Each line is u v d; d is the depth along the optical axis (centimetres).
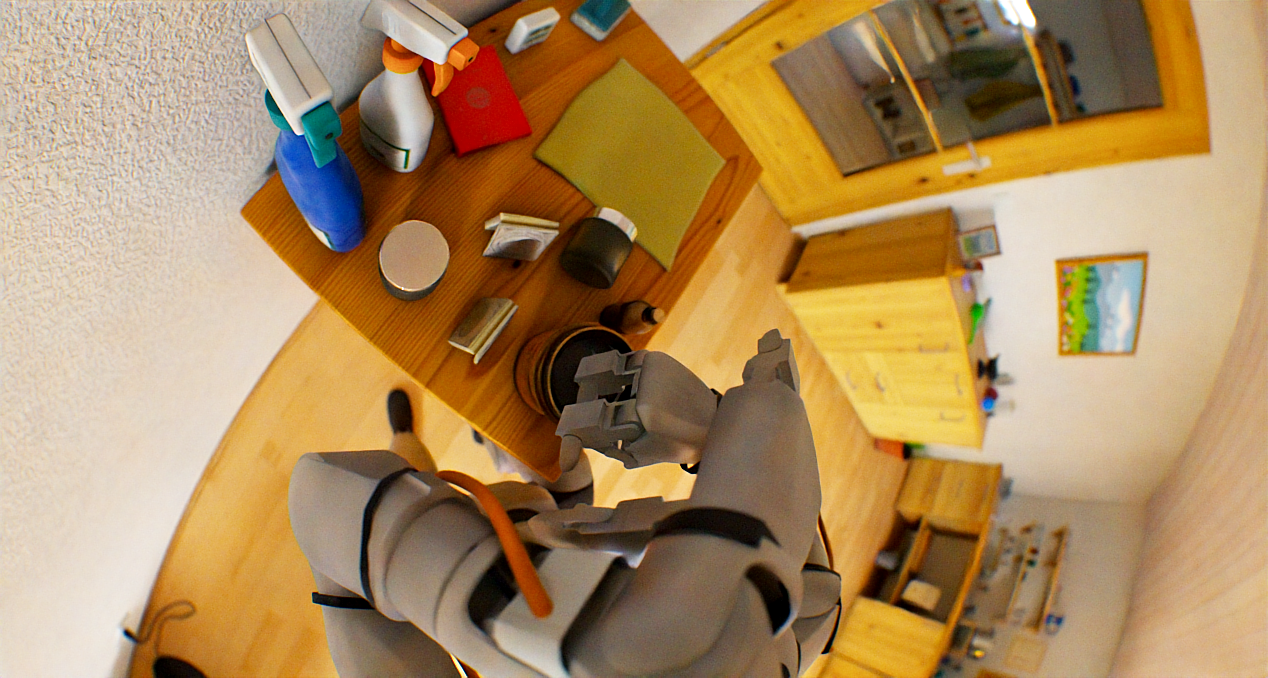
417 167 39.2
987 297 152.6
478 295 43.1
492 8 44.5
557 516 18.8
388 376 104.4
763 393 16.9
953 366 148.1
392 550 12.5
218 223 28.4
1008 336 157.6
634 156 54.2
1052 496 209.0
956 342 137.6
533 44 45.7
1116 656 81.5
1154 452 107.5
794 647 22.5
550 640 9.3
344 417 96.8
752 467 13.8
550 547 14.4
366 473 17.0
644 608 9.5
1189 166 39.1
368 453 18.8
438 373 40.6
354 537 12.6
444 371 40.9
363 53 30.6
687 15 136.8
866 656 210.8
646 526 15.7
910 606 252.5
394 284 31.9
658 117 56.7
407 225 32.4
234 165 25.0
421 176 39.5
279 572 79.9
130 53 7.0
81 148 7.0
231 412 71.6
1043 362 149.4
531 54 46.2
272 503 82.2
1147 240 69.9
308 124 13.1
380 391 102.9
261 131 25.5
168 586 55.4
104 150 9.1
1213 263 43.4
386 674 12.8
